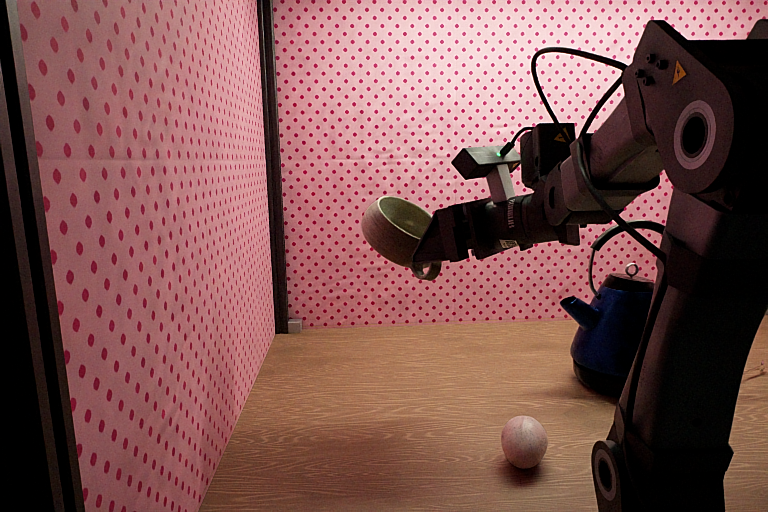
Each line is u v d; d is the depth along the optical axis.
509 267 1.260
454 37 1.155
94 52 0.386
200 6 0.669
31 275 0.263
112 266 0.405
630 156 0.399
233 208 0.826
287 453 0.721
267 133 1.139
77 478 0.292
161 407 0.499
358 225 1.218
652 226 0.871
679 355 0.341
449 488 0.639
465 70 1.170
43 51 0.321
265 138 1.140
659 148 0.323
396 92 1.169
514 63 1.174
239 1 0.915
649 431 0.365
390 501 0.616
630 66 0.364
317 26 1.133
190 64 0.620
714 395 0.353
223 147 0.771
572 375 0.965
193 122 0.626
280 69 1.144
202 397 0.633
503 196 0.649
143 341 0.461
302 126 1.169
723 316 0.327
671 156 0.310
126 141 0.437
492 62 1.170
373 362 1.042
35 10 0.314
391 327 1.259
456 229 0.649
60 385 0.277
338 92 1.161
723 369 0.346
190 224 0.604
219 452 0.704
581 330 0.910
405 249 0.725
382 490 0.637
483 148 0.647
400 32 1.146
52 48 0.331
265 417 0.824
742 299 0.320
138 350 0.450
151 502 0.469
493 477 0.660
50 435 0.267
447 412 0.831
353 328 1.256
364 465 0.690
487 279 1.262
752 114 0.263
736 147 0.260
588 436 0.753
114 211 0.411
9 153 0.241
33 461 0.262
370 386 0.932
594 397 0.876
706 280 0.307
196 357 0.613
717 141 0.270
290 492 0.636
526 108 1.194
